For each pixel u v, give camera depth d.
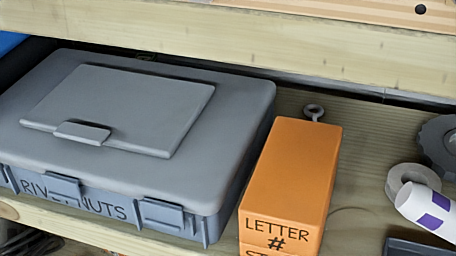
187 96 0.506
